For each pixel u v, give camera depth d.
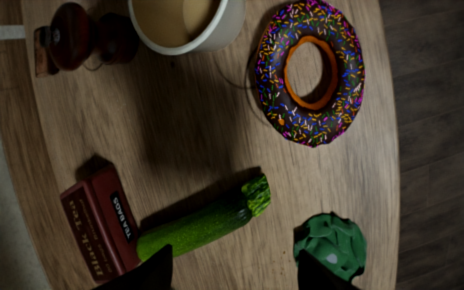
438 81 0.707
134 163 0.300
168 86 0.256
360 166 0.199
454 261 0.801
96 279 0.303
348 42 0.155
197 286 0.312
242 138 0.239
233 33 0.192
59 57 0.173
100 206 0.272
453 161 0.737
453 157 0.733
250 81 0.222
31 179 0.339
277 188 0.237
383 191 0.194
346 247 0.215
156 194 0.298
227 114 0.239
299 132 0.185
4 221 0.285
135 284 0.068
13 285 0.276
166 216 0.300
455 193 0.754
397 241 0.196
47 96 0.347
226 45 0.211
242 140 0.239
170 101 0.259
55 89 0.334
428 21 0.669
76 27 0.165
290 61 0.203
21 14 0.334
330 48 0.165
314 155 0.215
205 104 0.245
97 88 0.296
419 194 0.851
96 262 0.291
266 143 0.231
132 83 0.272
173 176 0.281
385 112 0.178
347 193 0.210
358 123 0.191
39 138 0.366
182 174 0.276
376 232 0.205
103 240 0.270
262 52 0.182
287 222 0.241
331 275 0.071
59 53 0.170
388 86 0.172
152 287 0.079
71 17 0.162
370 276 0.217
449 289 0.834
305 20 0.161
